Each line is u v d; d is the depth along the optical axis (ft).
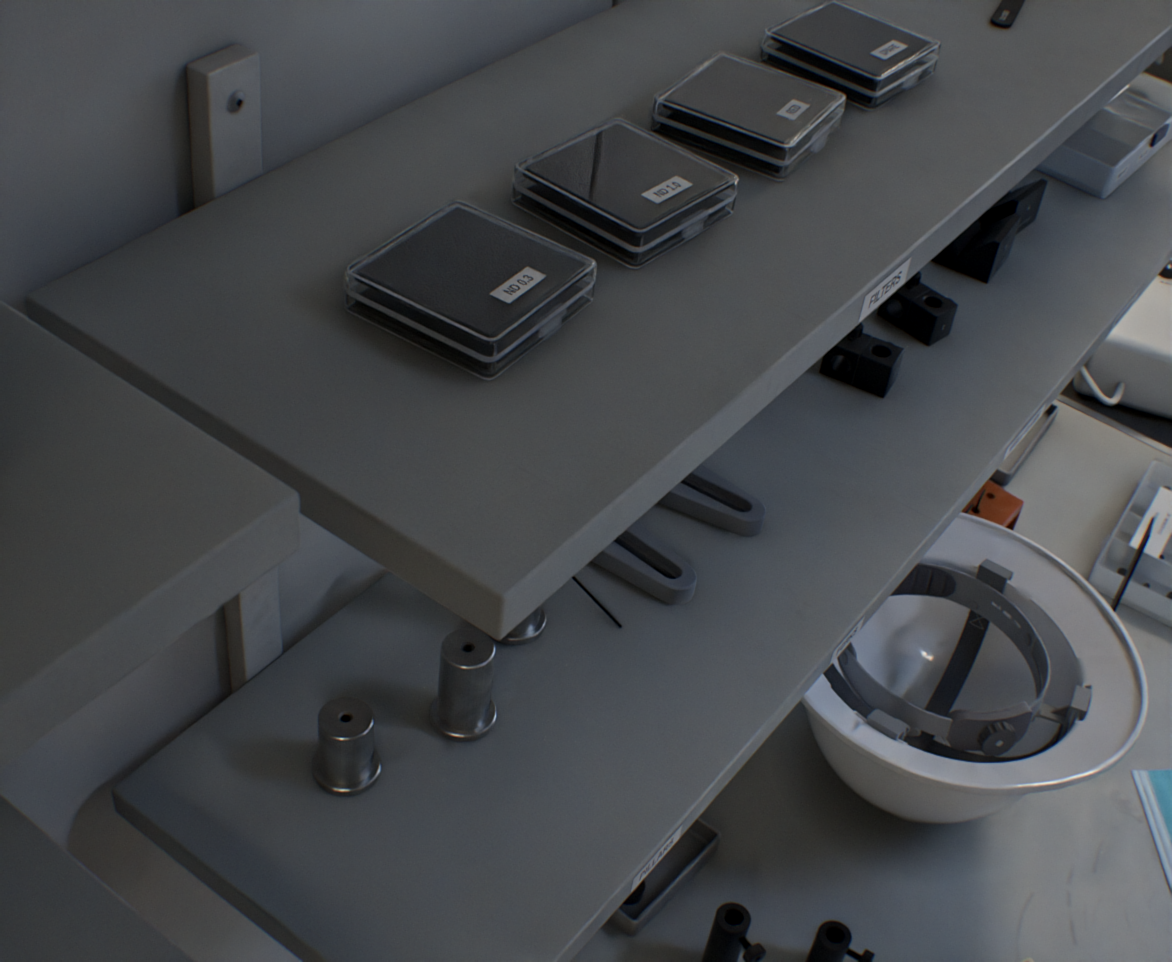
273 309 1.646
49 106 1.580
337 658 2.442
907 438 3.036
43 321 1.618
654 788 2.314
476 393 1.572
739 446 2.959
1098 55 2.428
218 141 1.766
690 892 3.711
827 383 3.146
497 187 1.888
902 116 2.164
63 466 1.088
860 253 1.863
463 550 1.397
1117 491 5.083
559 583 1.446
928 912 3.733
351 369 1.580
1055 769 3.403
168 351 1.571
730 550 2.734
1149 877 3.875
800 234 1.881
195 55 1.725
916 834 3.914
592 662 2.496
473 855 2.187
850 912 3.712
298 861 2.144
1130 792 4.089
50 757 2.117
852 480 2.919
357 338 1.622
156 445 1.117
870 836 3.895
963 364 3.254
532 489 1.470
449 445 1.506
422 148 1.942
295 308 1.651
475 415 1.545
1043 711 3.678
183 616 1.044
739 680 2.500
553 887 2.160
